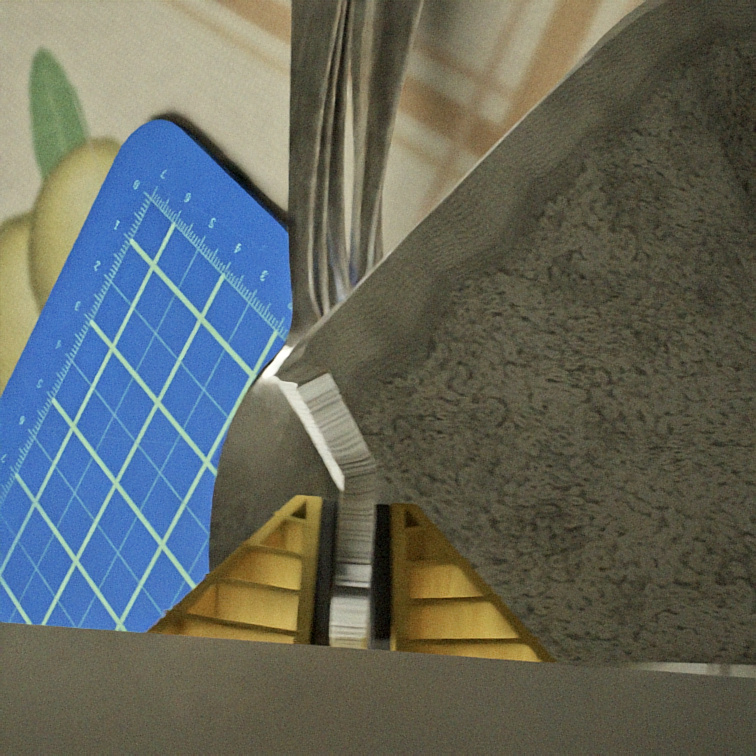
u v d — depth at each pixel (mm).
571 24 336
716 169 267
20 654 114
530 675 117
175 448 405
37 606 438
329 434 182
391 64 347
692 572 217
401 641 161
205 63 419
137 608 408
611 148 253
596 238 245
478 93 352
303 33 343
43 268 459
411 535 187
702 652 210
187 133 417
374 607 171
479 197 238
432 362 223
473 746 108
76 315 441
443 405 220
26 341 461
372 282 224
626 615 211
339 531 184
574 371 231
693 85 277
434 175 358
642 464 225
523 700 114
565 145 248
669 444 228
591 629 208
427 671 116
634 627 210
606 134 253
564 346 233
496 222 238
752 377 241
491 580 206
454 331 227
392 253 227
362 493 183
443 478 213
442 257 231
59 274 449
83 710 108
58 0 470
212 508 333
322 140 339
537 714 112
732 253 258
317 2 343
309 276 328
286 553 178
